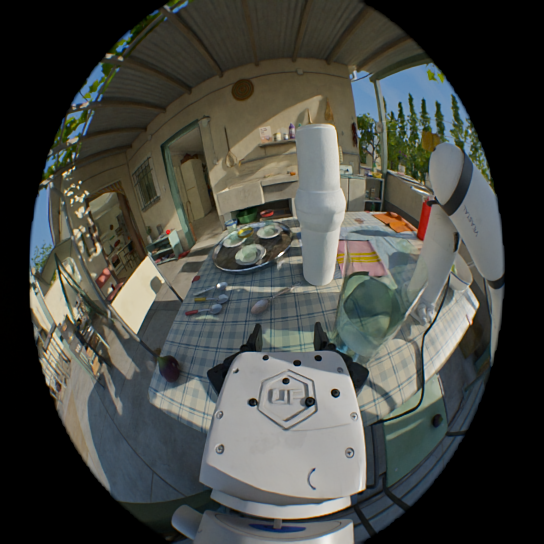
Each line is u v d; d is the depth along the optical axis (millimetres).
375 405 121
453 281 122
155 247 2743
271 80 1162
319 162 194
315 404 61
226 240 602
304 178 227
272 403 66
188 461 390
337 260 373
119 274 3501
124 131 817
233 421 55
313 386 73
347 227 531
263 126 1609
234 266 466
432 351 110
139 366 905
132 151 1452
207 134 1633
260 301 326
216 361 240
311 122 1474
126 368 854
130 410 526
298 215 273
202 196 4704
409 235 407
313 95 1248
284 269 408
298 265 409
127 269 3491
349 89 1031
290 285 357
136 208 2102
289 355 103
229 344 265
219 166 1943
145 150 1543
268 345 252
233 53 692
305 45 582
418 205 1030
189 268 2175
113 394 556
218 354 251
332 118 1397
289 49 704
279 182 1603
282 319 289
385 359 164
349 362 103
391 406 104
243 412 61
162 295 1770
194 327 309
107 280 1354
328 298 300
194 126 1636
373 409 118
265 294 351
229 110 1444
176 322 328
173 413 157
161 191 2072
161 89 721
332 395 63
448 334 96
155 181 1936
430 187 714
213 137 1672
